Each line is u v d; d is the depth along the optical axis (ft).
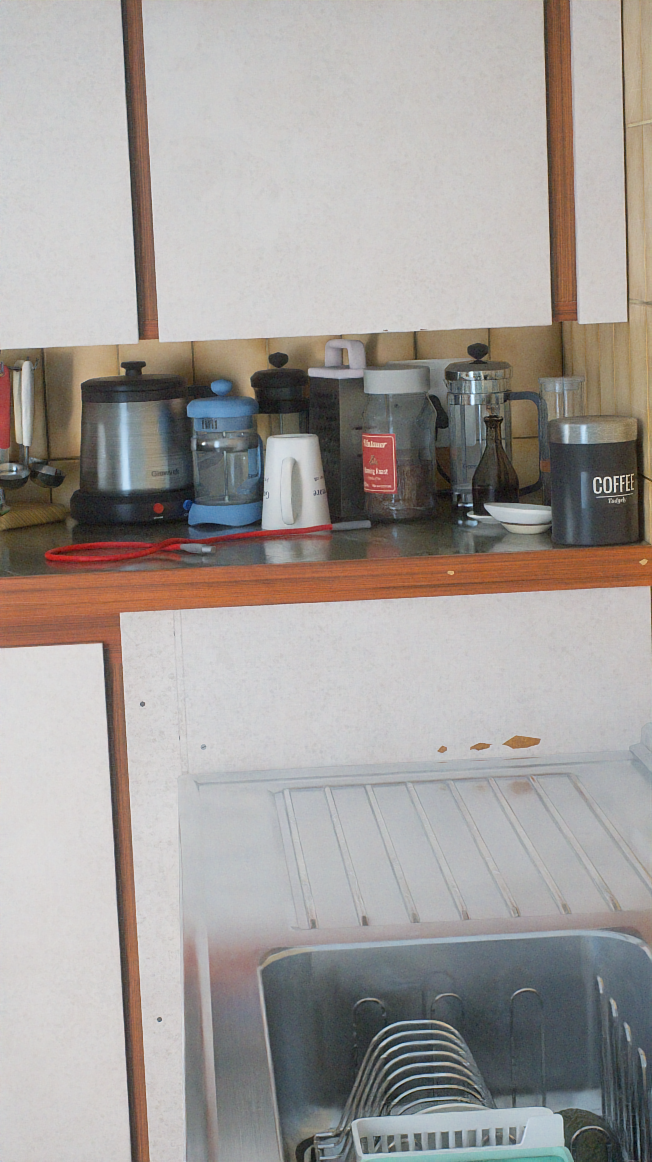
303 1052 6.705
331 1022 6.721
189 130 8.771
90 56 8.708
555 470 8.807
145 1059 8.994
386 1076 6.624
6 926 8.878
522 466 10.633
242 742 8.790
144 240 8.888
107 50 8.709
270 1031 6.578
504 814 8.153
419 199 8.866
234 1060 5.810
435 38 8.782
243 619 8.722
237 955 6.642
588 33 8.816
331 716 8.798
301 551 8.945
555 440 8.775
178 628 8.714
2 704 8.752
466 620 8.778
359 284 8.898
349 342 9.934
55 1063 8.969
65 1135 9.014
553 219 8.979
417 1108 6.751
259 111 8.778
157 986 8.955
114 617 8.791
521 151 8.865
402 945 6.716
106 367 10.442
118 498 9.849
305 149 8.810
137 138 8.831
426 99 8.813
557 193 8.966
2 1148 9.005
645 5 8.407
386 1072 6.622
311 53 8.760
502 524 9.231
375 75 8.787
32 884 8.860
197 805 8.351
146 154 8.842
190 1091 5.559
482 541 9.015
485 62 8.807
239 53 8.742
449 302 8.930
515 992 6.615
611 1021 6.350
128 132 8.809
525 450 10.623
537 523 9.126
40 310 8.833
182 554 8.997
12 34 8.677
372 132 8.817
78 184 8.773
